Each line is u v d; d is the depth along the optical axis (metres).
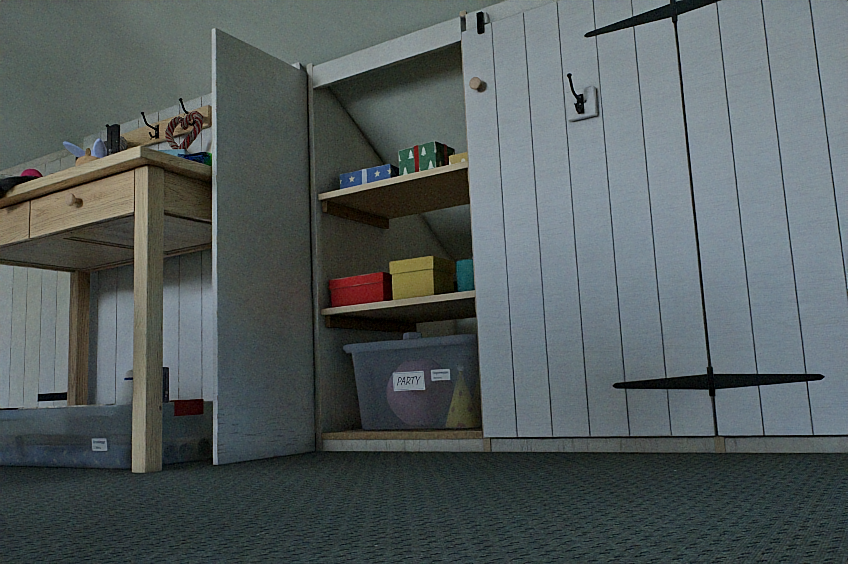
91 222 1.896
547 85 1.819
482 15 1.932
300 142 2.206
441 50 2.116
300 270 2.140
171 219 1.970
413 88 2.250
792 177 1.508
